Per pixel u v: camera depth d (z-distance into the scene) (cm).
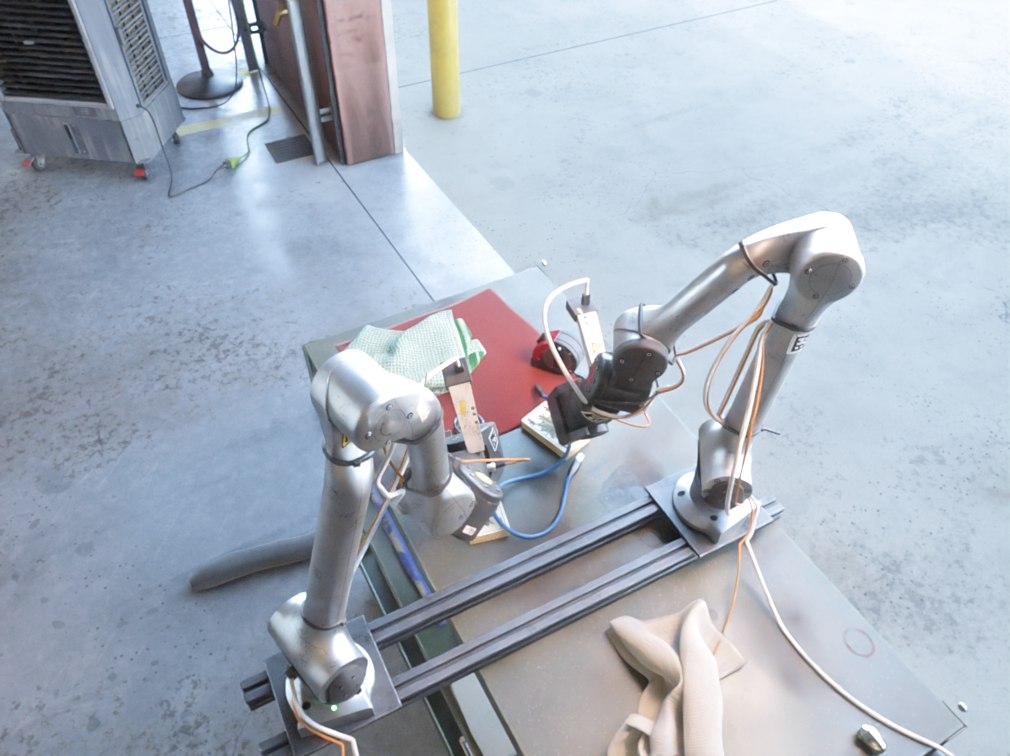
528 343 140.4
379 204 326.1
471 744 127.8
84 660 188.7
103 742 175.6
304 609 81.1
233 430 239.6
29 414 243.2
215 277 291.3
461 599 102.0
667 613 104.3
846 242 75.5
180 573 205.3
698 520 108.5
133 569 206.0
